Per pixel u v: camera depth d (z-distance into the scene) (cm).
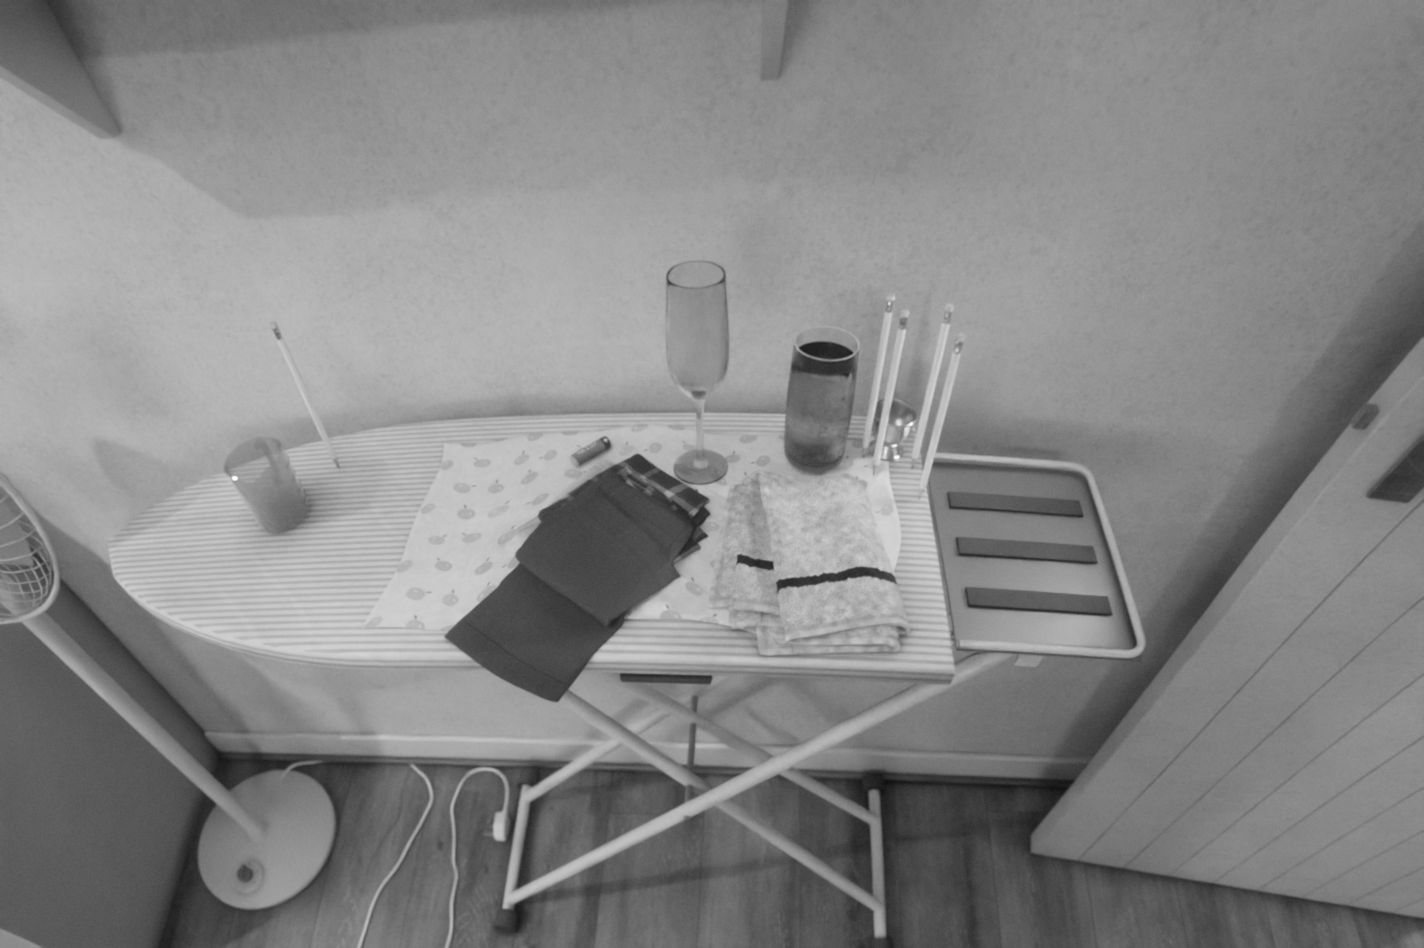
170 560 83.9
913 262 73.5
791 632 69.8
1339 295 70.4
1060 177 64.6
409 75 61.6
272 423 96.9
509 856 161.4
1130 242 68.7
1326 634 86.5
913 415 79.2
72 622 129.5
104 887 140.8
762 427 86.0
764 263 75.4
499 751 167.5
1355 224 65.1
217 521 86.2
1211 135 60.5
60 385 91.4
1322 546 76.5
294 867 161.0
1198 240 67.7
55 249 76.0
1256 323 73.8
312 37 59.4
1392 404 62.9
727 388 89.5
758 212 70.7
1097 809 133.3
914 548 76.4
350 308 82.2
